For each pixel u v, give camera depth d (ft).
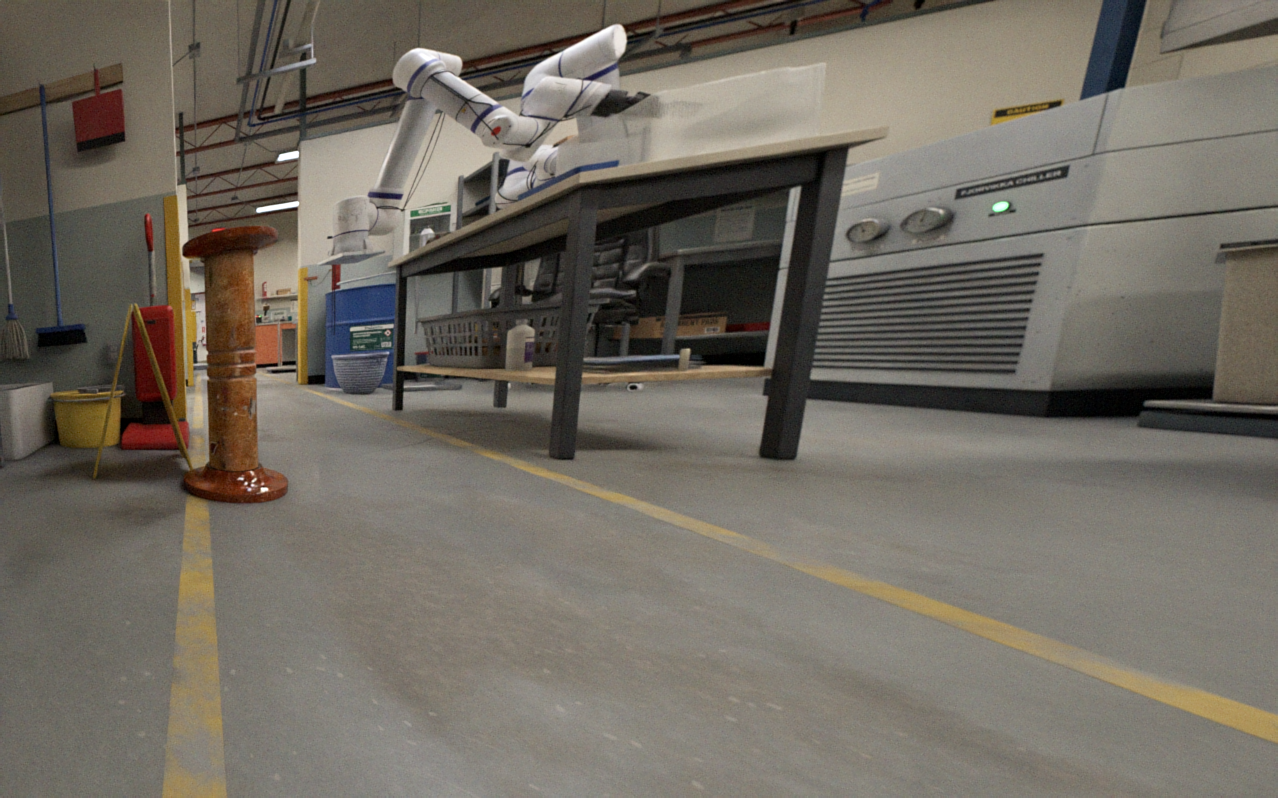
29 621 2.149
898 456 3.556
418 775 1.259
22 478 4.855
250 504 3.535
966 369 4.744
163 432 5.898
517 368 5.114
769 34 13.005
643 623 1.820
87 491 4.202
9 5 6.582
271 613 2.072
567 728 1.371
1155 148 3.906
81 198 6.722
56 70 6.529
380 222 6.731
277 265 26.810
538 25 11.893
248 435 3.750
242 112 11.775
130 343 6.856
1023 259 4.402
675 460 3.859
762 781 1.176
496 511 3.051
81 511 3.658
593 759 1.268
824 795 1.131
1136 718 1.273
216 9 10.519
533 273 10.646
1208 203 3.870
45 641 1.986
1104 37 5.163
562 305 4.015
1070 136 4.145
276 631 1.939
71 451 6.111
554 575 2.217
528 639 1.775
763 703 1.409
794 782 1.168
